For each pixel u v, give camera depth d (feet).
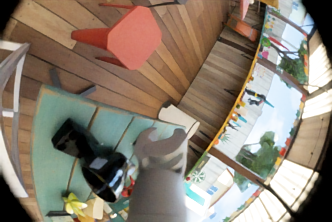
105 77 3.223
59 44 1.786
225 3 6.044
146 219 0.229
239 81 6.639
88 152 0.446
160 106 6.445
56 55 1.856
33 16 0.929
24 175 1.684
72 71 2.368
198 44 6.149
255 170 19.525
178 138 0.641
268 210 2.953
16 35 0.805
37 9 0.908
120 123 0.817
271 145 18.834
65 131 0.444
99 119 0.655
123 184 0.703
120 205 1.617
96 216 0.891
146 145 0.585
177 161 0.516
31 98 1.705
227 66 7.142
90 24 2.088
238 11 7.377
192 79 7.838
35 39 1.260
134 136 1.041
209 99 7.241
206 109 7.198
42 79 1.806
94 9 1.919
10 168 0.319
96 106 0.604
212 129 6.783
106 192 0.783
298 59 10.747
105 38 1.341
